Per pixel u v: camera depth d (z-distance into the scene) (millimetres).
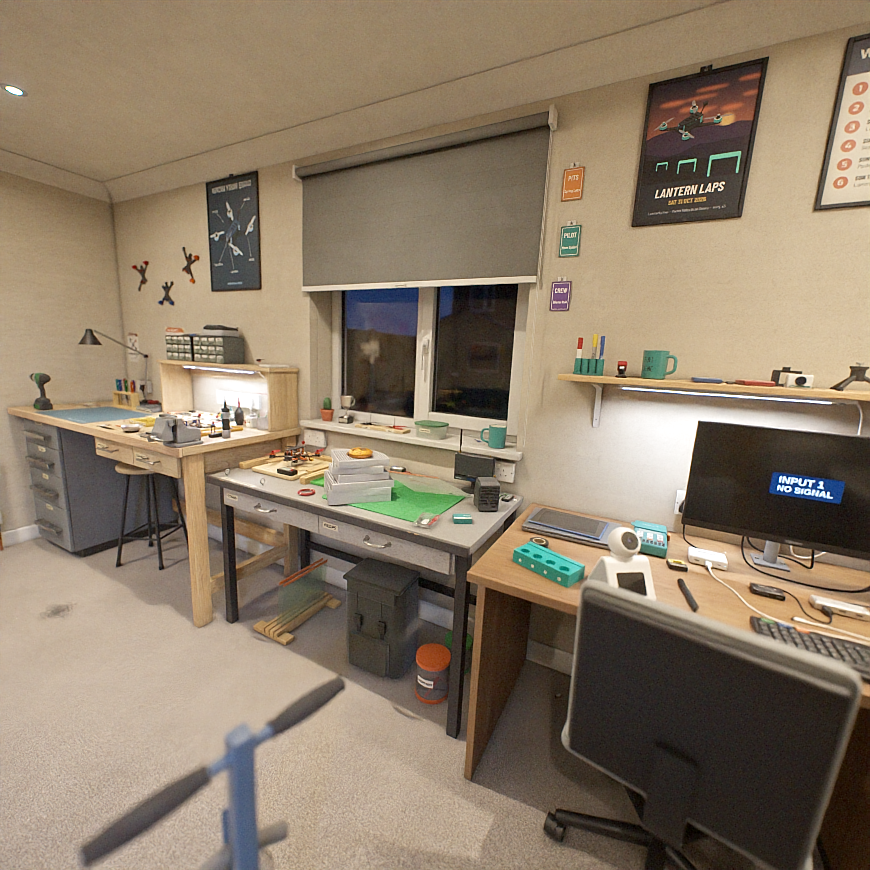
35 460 2503
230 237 2434
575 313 1605
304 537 2418
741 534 1205
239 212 2371
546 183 1589
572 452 1685
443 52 1467
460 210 1747
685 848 1179
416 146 1757
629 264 1496
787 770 686
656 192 1423
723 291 1379
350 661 1777
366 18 1334
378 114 1833
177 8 1330
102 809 1208
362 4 1281
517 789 1319
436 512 1561
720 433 1194
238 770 575
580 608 883
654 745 816
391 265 1937
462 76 1588
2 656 1765
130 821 484
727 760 740
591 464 1656
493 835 1189
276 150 2163
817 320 1279
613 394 1582
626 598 819
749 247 1331
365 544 1526
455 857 1132
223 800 1247
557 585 1138
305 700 660
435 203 1795
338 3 1282
